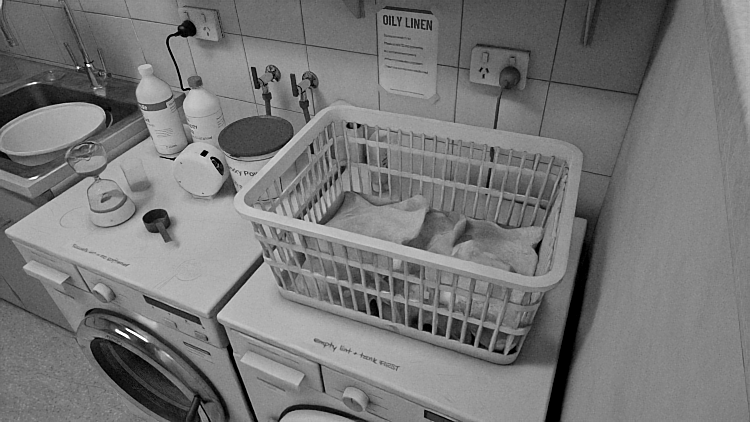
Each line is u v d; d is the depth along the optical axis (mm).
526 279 657
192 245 1085
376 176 1165
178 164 1153
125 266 1040
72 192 1253
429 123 990
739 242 140
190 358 1132
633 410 326
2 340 1951
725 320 208
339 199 1156
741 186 151
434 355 849
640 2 901
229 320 923
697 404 214
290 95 1388
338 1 1155
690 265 283
